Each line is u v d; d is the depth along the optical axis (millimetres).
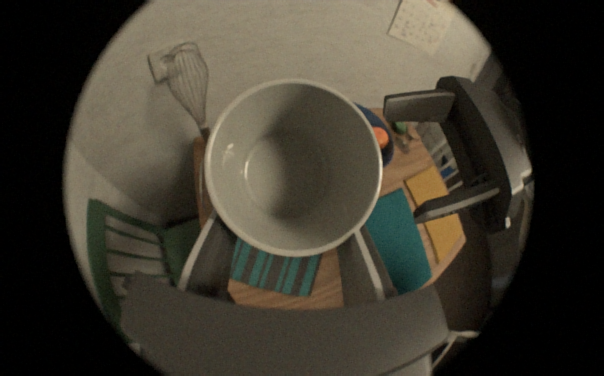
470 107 64
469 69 468
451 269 1077
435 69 491
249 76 386
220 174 77
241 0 186
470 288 962
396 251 382
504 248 857
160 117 358
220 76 350
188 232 598
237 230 66
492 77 552
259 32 280
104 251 199
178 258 543
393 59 436
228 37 263
